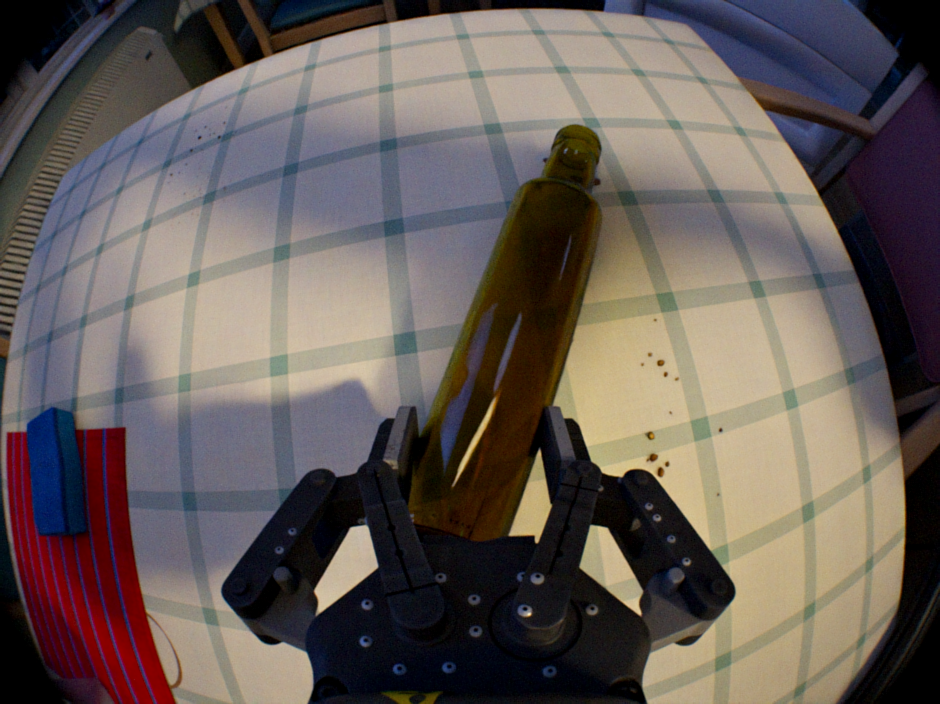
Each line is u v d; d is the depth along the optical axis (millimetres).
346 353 215
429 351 213
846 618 144
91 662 139
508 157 251
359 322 220
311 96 285
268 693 154
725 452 191
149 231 253
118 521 184
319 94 285
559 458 134
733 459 189
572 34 305
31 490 186
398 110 271
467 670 67
